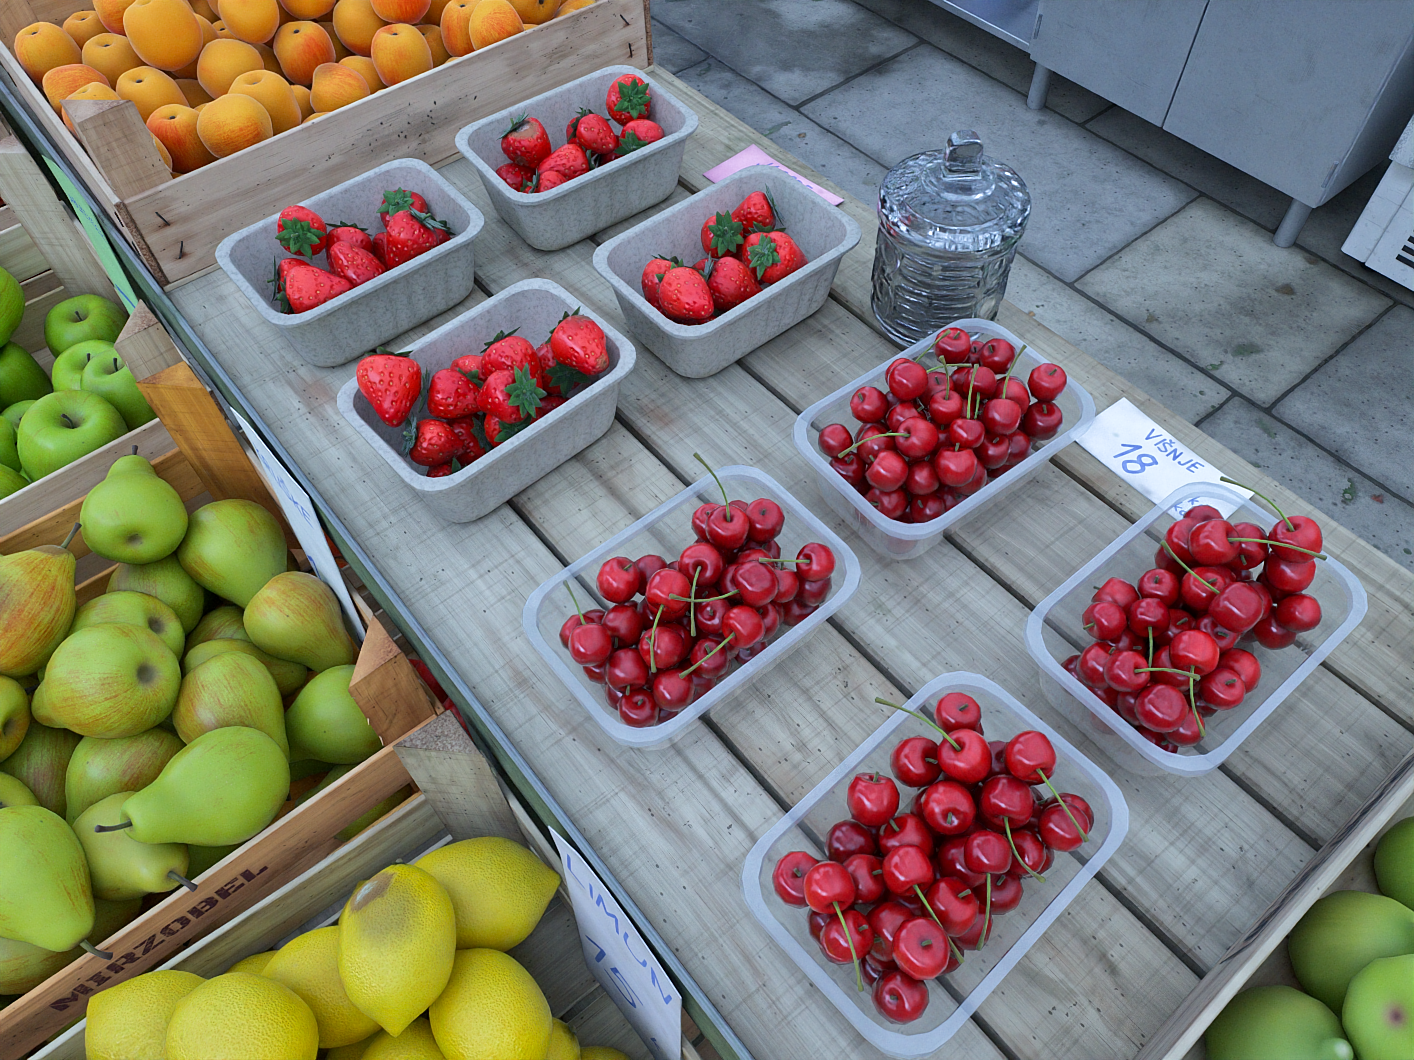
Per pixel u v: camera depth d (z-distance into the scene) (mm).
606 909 465
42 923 511
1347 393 1768
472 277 661
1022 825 404
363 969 454
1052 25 2058
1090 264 1972
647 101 694
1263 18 1738
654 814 472
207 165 651
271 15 730
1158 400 1770
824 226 634
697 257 660
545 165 675
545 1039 485
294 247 616
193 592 695
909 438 511
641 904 449
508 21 726
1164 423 598
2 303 836
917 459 539
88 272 913
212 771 540
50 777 603
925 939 366
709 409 613
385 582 529
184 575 694
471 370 568
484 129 689
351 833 643
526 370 536
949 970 406
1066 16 2024
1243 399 1766
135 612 631
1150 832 461
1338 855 388
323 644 666
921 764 415
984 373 529
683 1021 912
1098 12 1966
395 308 631
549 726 498
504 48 725
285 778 566
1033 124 2233
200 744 550
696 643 470
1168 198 2079
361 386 535
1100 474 577
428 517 573
